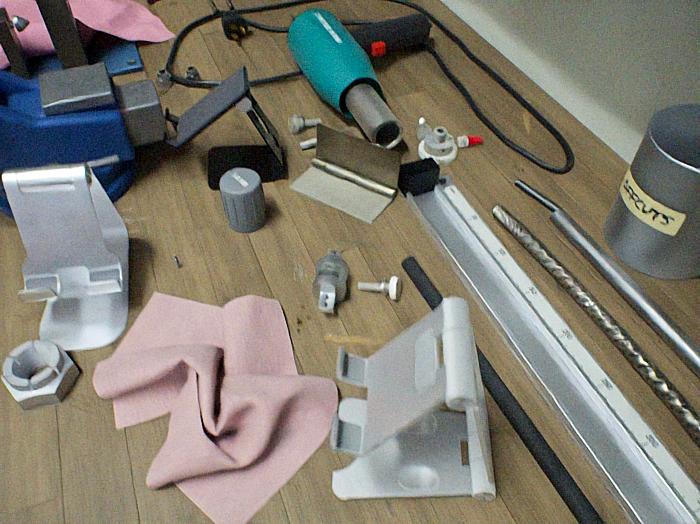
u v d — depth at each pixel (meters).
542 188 0.612
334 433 0.344
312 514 0.391
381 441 0.339
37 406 0.443
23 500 0.398
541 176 0.625
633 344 0.465
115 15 0.844
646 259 0.522
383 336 0.487
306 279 0.529
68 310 0.502
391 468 0.407
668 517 0.385
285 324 0.485
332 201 0.596
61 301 0.509
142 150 0.657
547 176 0.625
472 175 0.626
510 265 0.534
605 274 0.521
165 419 0.438
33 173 0.442
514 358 0.472
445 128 0.684
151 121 0.590
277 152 0.609
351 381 0.381
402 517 0.390
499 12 0.796
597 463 0.403
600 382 0.453
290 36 0.730
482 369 0.451
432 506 0.395
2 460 0.417
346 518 0.389
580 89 0.692
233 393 0.406
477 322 0.497
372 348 0.479
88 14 0.872
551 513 0.391
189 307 0.506
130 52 0.788
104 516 0.391
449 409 0.442
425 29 0.778
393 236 0.565
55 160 0.561
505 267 0.532
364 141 0.585
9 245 0.559
